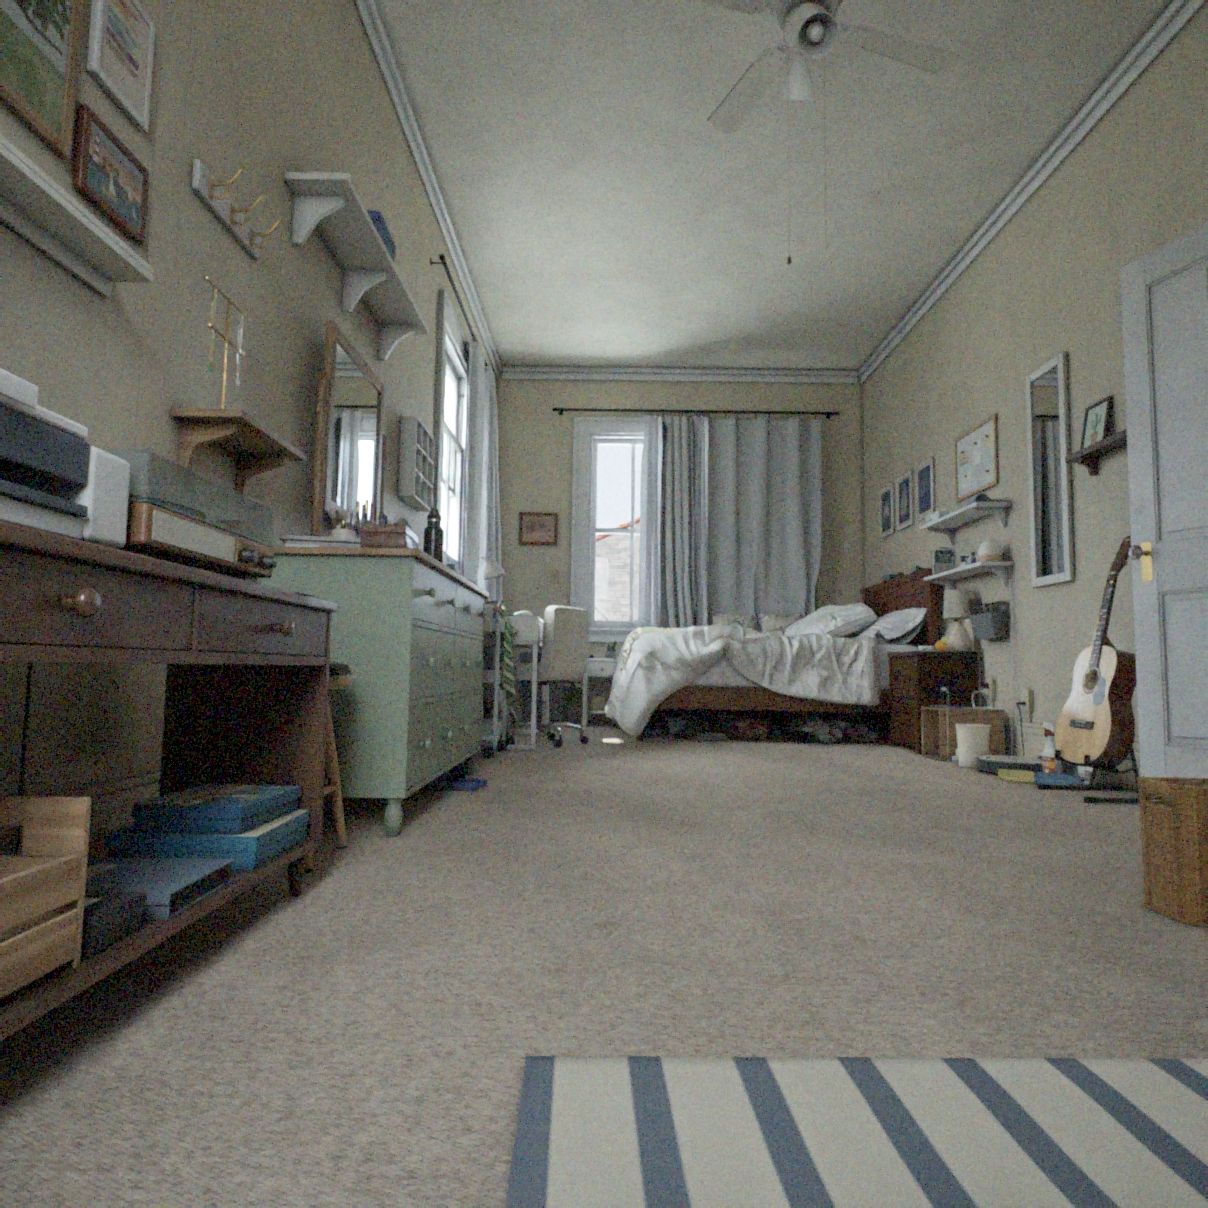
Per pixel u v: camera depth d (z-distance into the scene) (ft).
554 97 12.803
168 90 6.216
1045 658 13.911
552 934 4.884
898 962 4.510
